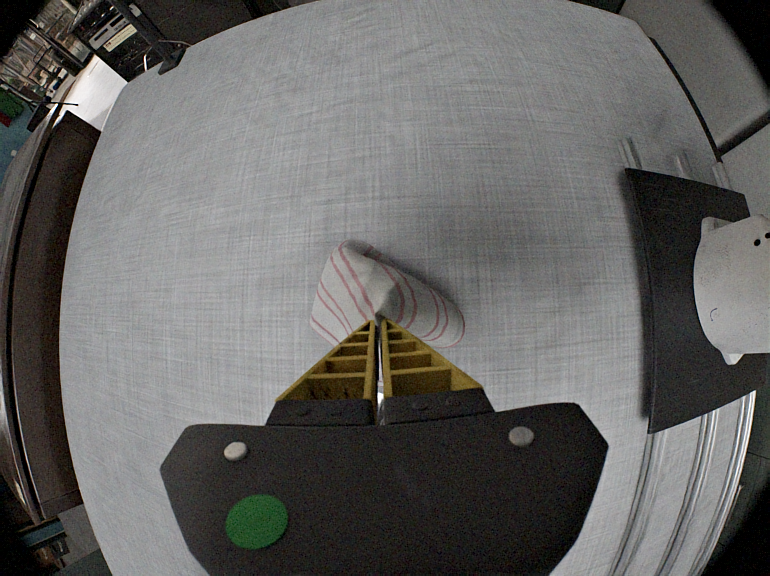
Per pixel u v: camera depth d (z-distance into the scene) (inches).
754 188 14.29
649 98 9.76
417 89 11.59
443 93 11.37
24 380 10.85
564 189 9.96
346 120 11.83
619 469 7.86
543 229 9.89
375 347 4.98
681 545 5.32
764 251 3.95
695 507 5.72
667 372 7.28
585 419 2.14
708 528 5.36
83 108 71.52
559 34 11.13
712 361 6.78
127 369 11.89
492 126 10.79
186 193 12.71
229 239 11.79
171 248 12.34
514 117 10.72
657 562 5.93
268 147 12.25
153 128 14.44
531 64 11.03
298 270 11.06
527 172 10.29
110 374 12.10
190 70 14.97
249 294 11.24
